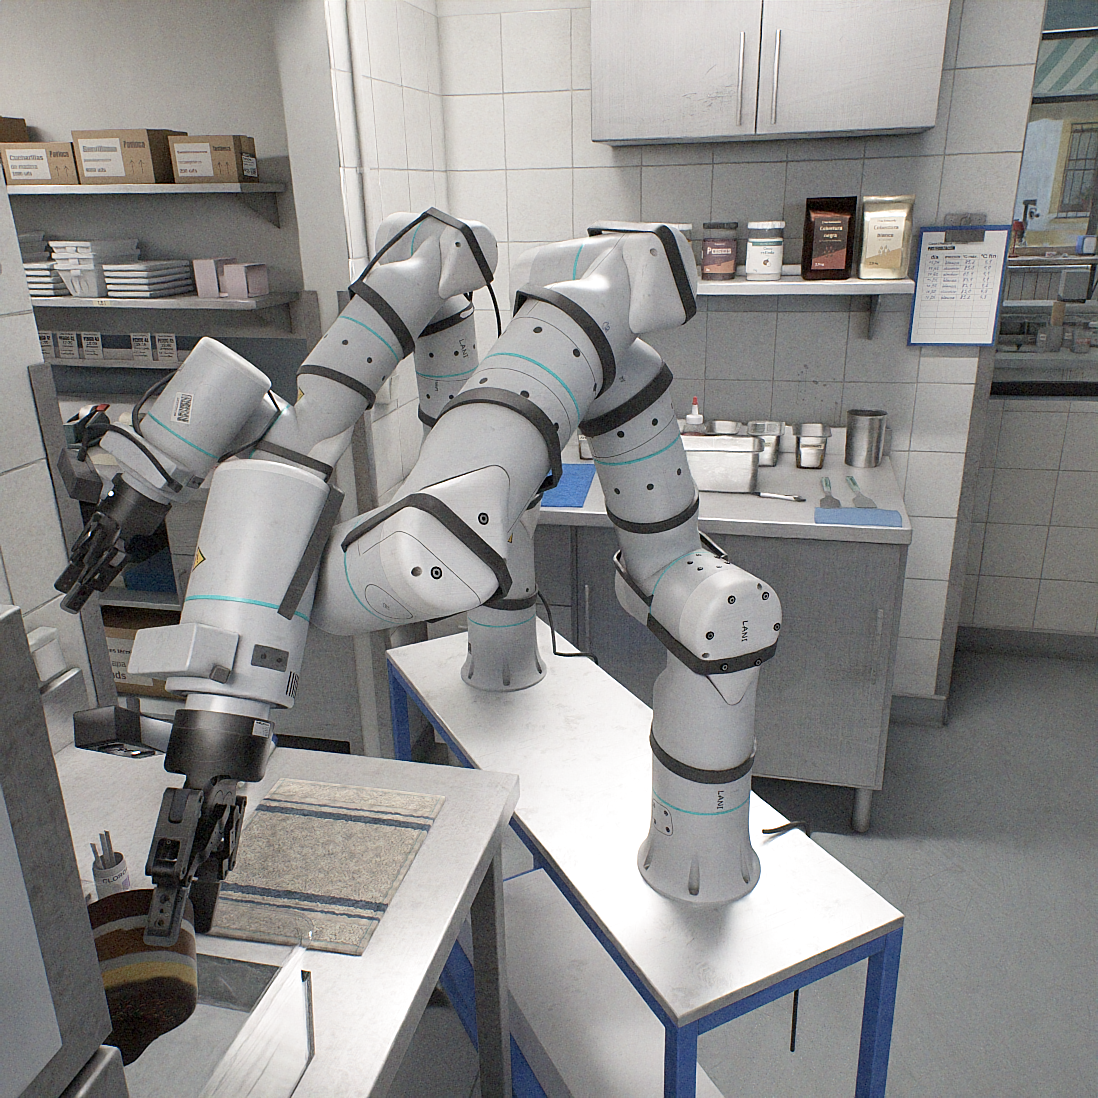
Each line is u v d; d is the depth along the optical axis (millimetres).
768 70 2385
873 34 2311
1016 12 2487
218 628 726
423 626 2975
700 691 1121
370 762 1404
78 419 3246
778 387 2930
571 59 2759
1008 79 2537
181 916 690
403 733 1935
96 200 3245
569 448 3078
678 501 1103
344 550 775
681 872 1211
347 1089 899
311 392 1308
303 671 2914
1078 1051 2005
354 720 2789
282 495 778
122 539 1191
